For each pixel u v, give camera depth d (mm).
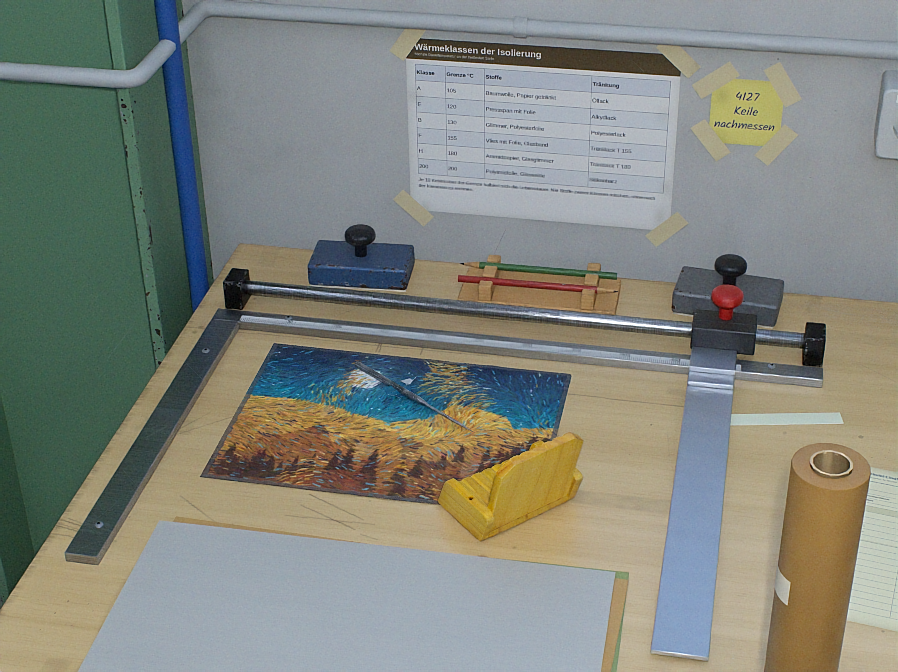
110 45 1556
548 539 1334
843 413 1483
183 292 1794
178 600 1268
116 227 1772
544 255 1781
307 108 1742
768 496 1379
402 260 1687
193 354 1569
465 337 1588
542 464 1302
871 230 1681
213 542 1328
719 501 1362
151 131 1650
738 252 1728
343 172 1777
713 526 1334
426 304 1616
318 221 1819
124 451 1449
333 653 1214
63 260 1813
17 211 1789
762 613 1253
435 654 1211
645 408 1495
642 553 1317
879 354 1568
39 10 1642
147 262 1691
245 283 1653
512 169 1728
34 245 1810
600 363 1557
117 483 1393
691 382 1511
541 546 1326
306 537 1333
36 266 1826
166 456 1442
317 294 1637
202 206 1828
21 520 2039
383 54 1687
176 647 1222
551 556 1315
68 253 1806
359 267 1677
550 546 1326
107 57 1656
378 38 1678
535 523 1352
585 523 1351
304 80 1723
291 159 1781
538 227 1763
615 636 1228
